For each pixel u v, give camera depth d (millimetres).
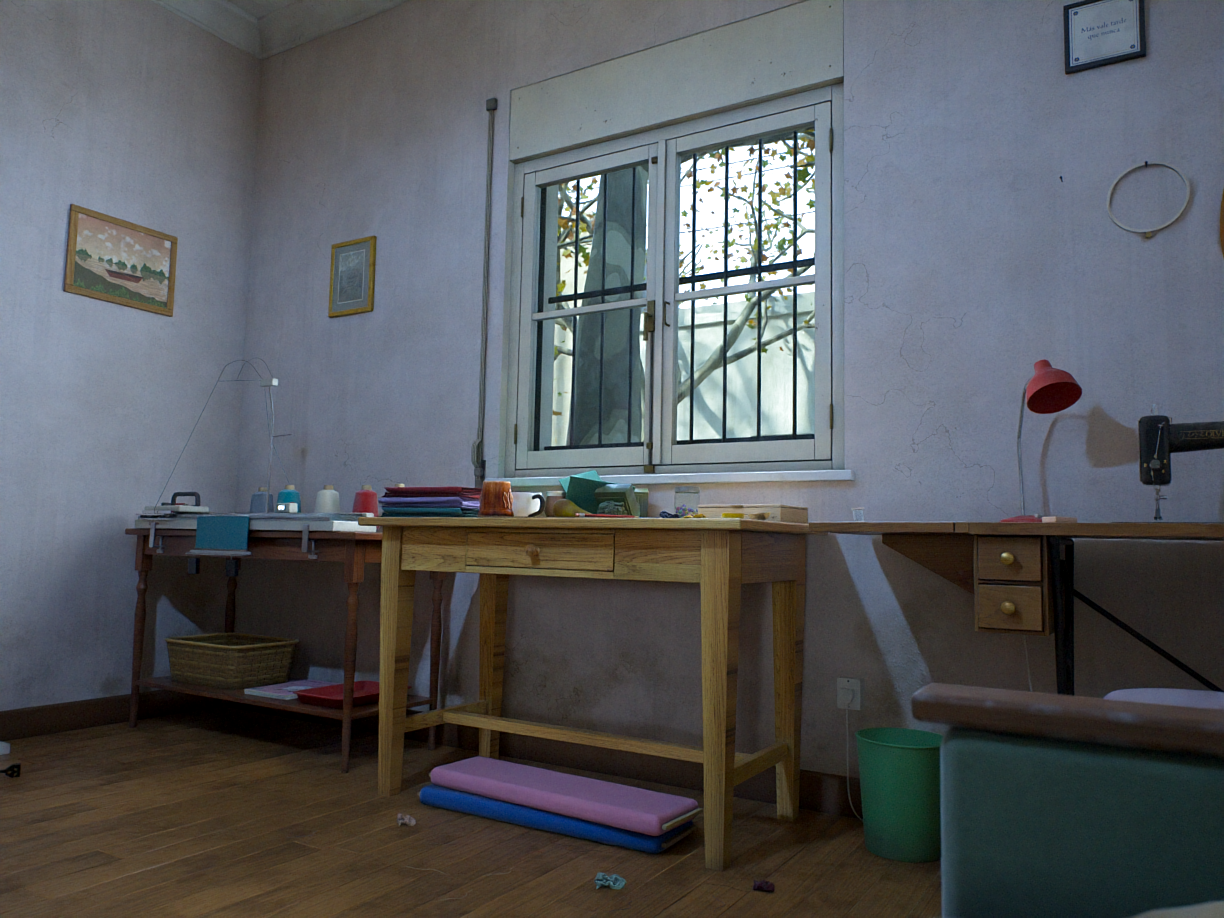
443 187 3357
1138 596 2094
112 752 2911
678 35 2880
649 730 2720
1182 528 1669
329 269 3646
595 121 3026
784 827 2278
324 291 3650
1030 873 686
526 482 2996
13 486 3092
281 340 3763
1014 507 2248
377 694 2937
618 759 2749
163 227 3586
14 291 3112
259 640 3471
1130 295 2156
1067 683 1991
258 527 2929
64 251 3259
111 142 3417
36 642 3140
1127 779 659
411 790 2543
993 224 2332
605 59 3021
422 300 3363
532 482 2983
